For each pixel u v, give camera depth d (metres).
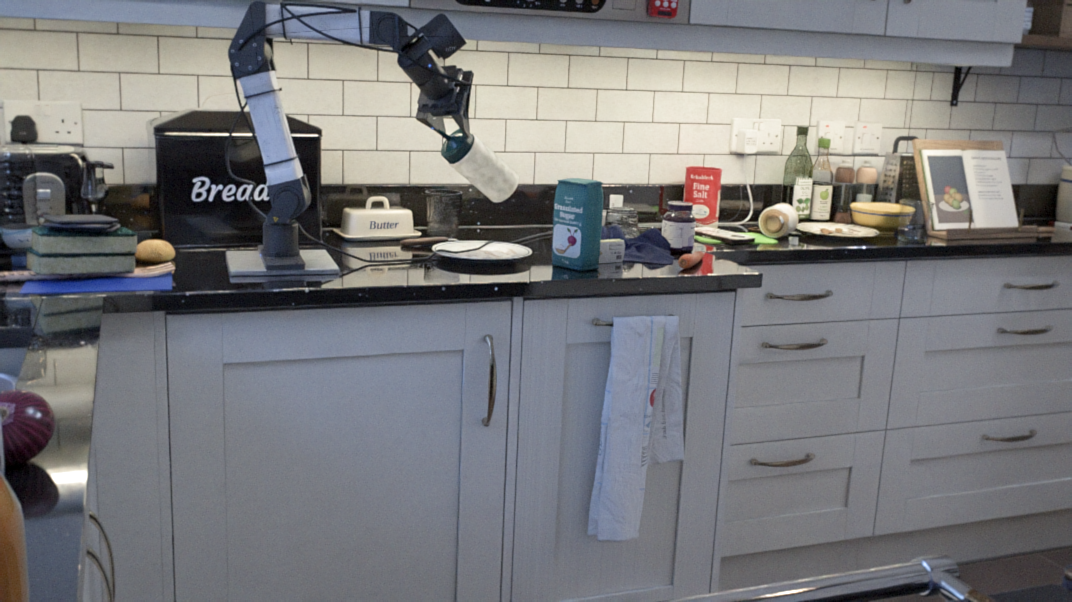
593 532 2.070
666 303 2.055
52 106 2.134
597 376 2.046
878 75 2.820
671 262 2.153
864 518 2.677
